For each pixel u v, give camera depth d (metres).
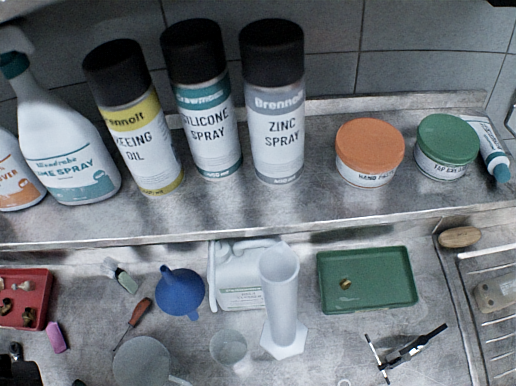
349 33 0.452
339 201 0.447
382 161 0.419
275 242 0.650
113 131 0.378
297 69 0.340
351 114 0.544
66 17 0.398
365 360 0.702
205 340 0.753
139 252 0.841
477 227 0.864
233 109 0.419
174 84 0.366
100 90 0.331
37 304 0.810
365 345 0.722
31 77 0.334
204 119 0.395
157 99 0.384
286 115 0.374
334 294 0.796
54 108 0.362
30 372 0.413
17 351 0.719
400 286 0.793
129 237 0.435
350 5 0.420
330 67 0.495
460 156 0.414
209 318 0.784
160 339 0.758
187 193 0.471
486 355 0.673
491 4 0.390
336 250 0.835
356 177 0.442
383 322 0.749
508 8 0.409
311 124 0.535
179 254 0.857
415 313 0.753
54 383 0.687
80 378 0.699
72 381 0.693
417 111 0.541
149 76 0.361
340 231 0.818
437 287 0.785
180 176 0.470
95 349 0.744
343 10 0.426
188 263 0.873
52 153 0.388
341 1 0.416
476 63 0.490
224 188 0.472
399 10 0.425
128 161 0.417
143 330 0.772
